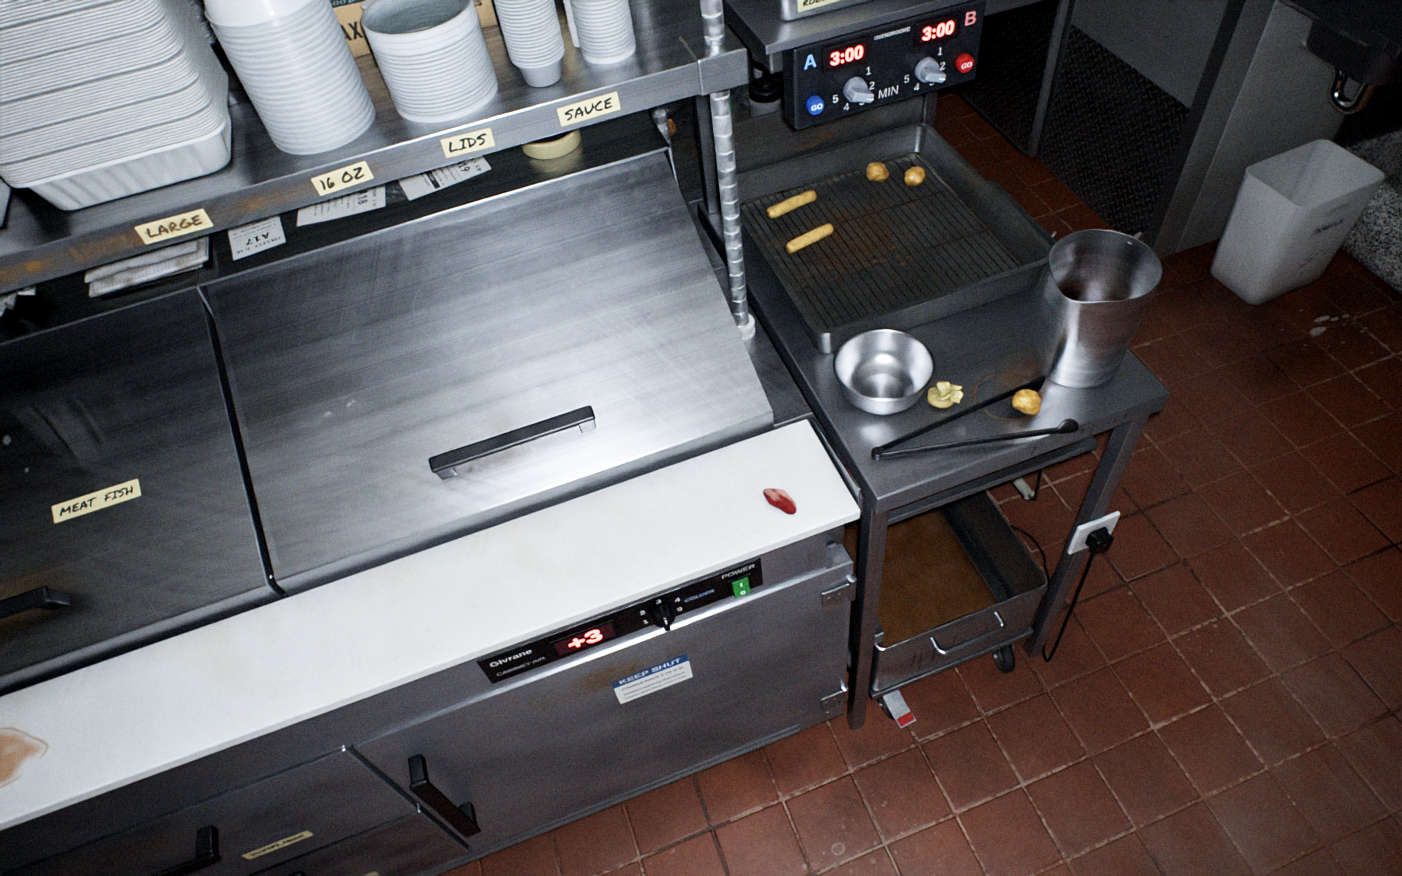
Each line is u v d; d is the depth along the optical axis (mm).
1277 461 2244
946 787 1826
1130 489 2232
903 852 1756
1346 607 1987
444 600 1118
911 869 1736
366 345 1226
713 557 1122
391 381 1212
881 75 1110
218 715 1047
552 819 1649
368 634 1097
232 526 1143
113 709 1064
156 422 1179
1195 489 2216
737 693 1515
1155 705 1890
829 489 1170
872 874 1736
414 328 1237
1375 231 2567
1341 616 1975
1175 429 2334
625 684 1342
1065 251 1246
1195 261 2720
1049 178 3033
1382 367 2401
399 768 1290
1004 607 1726
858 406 1274
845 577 1336
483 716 1262
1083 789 1798
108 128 864
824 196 1615
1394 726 1818
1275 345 2483
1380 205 2525
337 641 1095
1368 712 1840
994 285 1377
